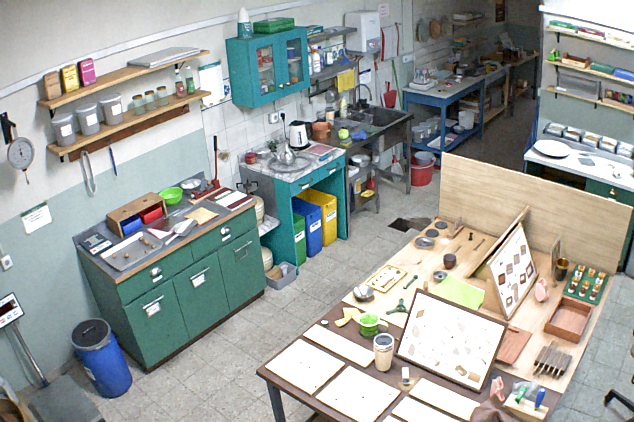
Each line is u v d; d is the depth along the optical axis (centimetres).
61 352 316.3
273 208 404.0
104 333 291.0
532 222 280.9
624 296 359.6
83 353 281.0
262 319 376.0
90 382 314.4
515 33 787.2
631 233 362.9
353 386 205.8
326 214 440.9
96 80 278.9
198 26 334.9
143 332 306.0
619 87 373.6
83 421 268.3
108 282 287.7
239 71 365.1
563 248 273.0
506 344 219.9
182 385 317.2
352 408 195.1
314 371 214.8
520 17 766.8
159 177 353.3
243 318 377.7
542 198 270.2
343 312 251.3
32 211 276.7
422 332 215.3
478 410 182.9
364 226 484.7
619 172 354.2
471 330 202.1
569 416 266.7
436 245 298.2
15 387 283.6
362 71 504.3
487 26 721.4
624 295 360.7
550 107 430.6
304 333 236.7
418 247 296.5
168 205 350.2
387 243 457.3
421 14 560.0
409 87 568.9
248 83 364.3
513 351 215.1
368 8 483.6
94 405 282.2
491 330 196.9
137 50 306.7
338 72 474.9
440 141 571.1
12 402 218.1
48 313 301.9
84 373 322.0
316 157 409.3
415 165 534.8
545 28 398.9
